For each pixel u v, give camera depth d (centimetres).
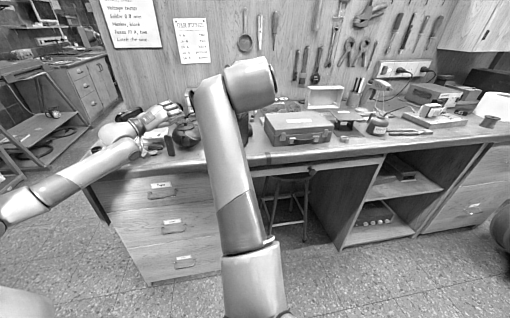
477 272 124.3
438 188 118.2
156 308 107.4
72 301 109.8
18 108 257.9
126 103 110.0
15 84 255.1
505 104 98.4
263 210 164.3
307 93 113.0
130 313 105.5
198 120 29.8
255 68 28.3
